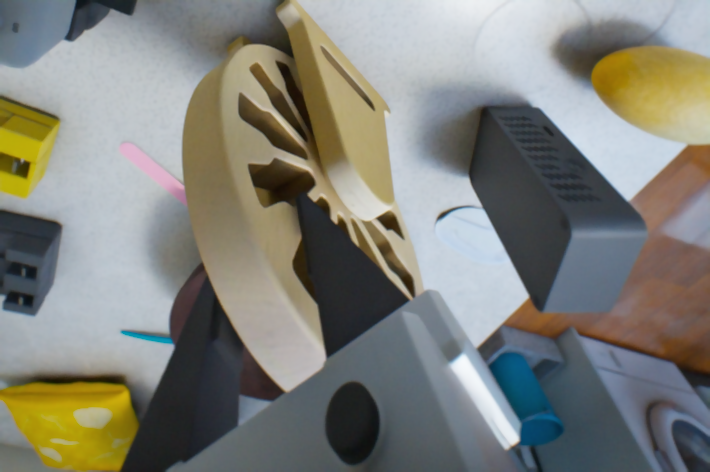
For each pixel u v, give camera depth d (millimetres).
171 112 244
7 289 273
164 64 230
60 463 393
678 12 214
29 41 148
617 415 1501
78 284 313
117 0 184
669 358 1857
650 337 1791
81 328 336
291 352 94
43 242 268
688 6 212
